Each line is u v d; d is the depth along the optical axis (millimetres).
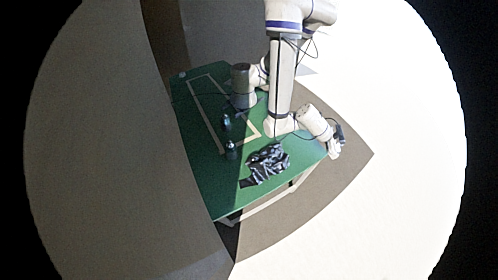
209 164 756
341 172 1541
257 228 1253
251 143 827
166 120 1168
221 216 604
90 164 162
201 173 727
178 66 1576
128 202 260
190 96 1130
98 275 54
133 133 430
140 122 532
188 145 831
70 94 97
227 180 704
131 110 454
